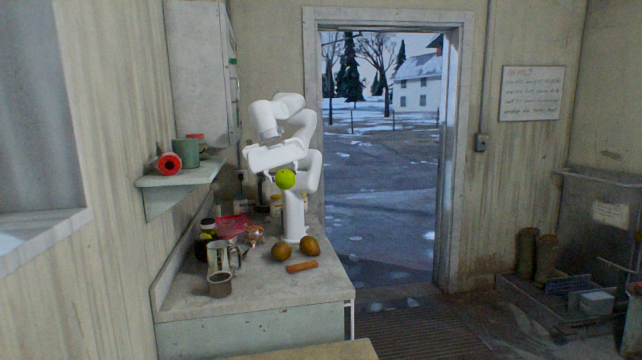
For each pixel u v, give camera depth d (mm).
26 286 481
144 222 962
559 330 1977
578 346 2054
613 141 2259
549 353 2002
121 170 827
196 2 1298
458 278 2650
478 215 2569
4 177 617
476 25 2273
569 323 2067
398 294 2665
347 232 4042
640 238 2062
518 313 2393
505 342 2103
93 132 700
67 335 571
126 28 912
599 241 2363
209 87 1366
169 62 1322
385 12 2135
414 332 2207
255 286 1113
